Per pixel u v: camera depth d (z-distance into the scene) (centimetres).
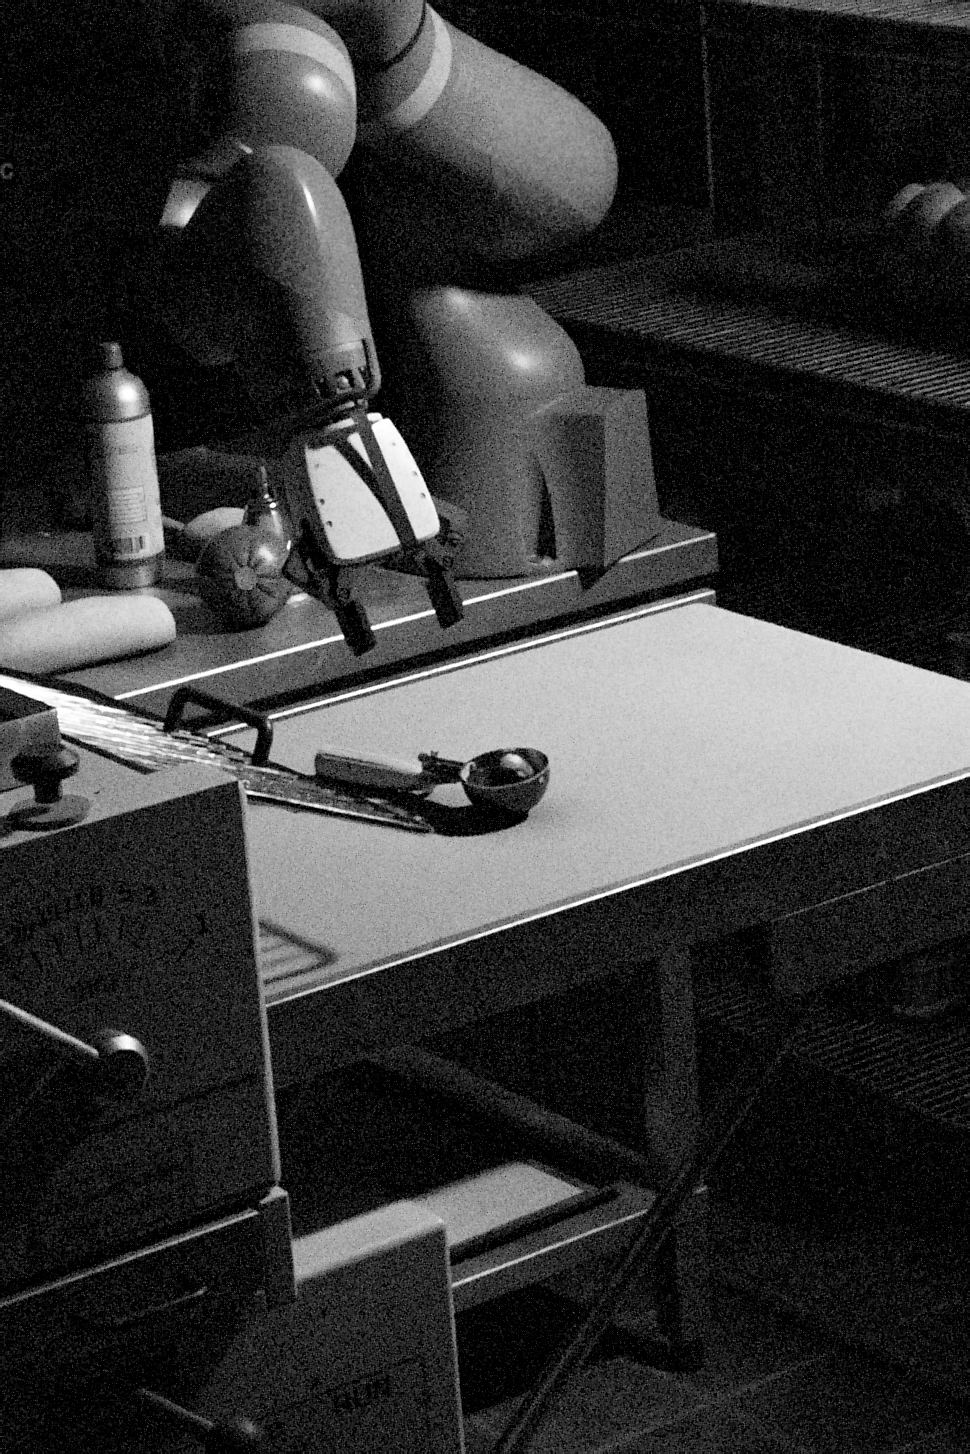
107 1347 260.4
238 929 260.3
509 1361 416.3
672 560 381.0
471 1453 398.2
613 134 1016.4
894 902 303.5
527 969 283.7
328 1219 281.6
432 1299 281.2
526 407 372.4
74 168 637.8
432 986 279.0
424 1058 442.4
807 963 299.5
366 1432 280.2
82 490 398.4
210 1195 263.6
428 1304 281.1
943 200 399.4
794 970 298.9
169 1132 260.5
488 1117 420.7
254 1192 265.8
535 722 326.0
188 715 352.2
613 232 970.9
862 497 424.1
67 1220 257.2
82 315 644.4
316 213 305.0
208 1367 270.9
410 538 307.4
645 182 1010.3
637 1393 407.7
